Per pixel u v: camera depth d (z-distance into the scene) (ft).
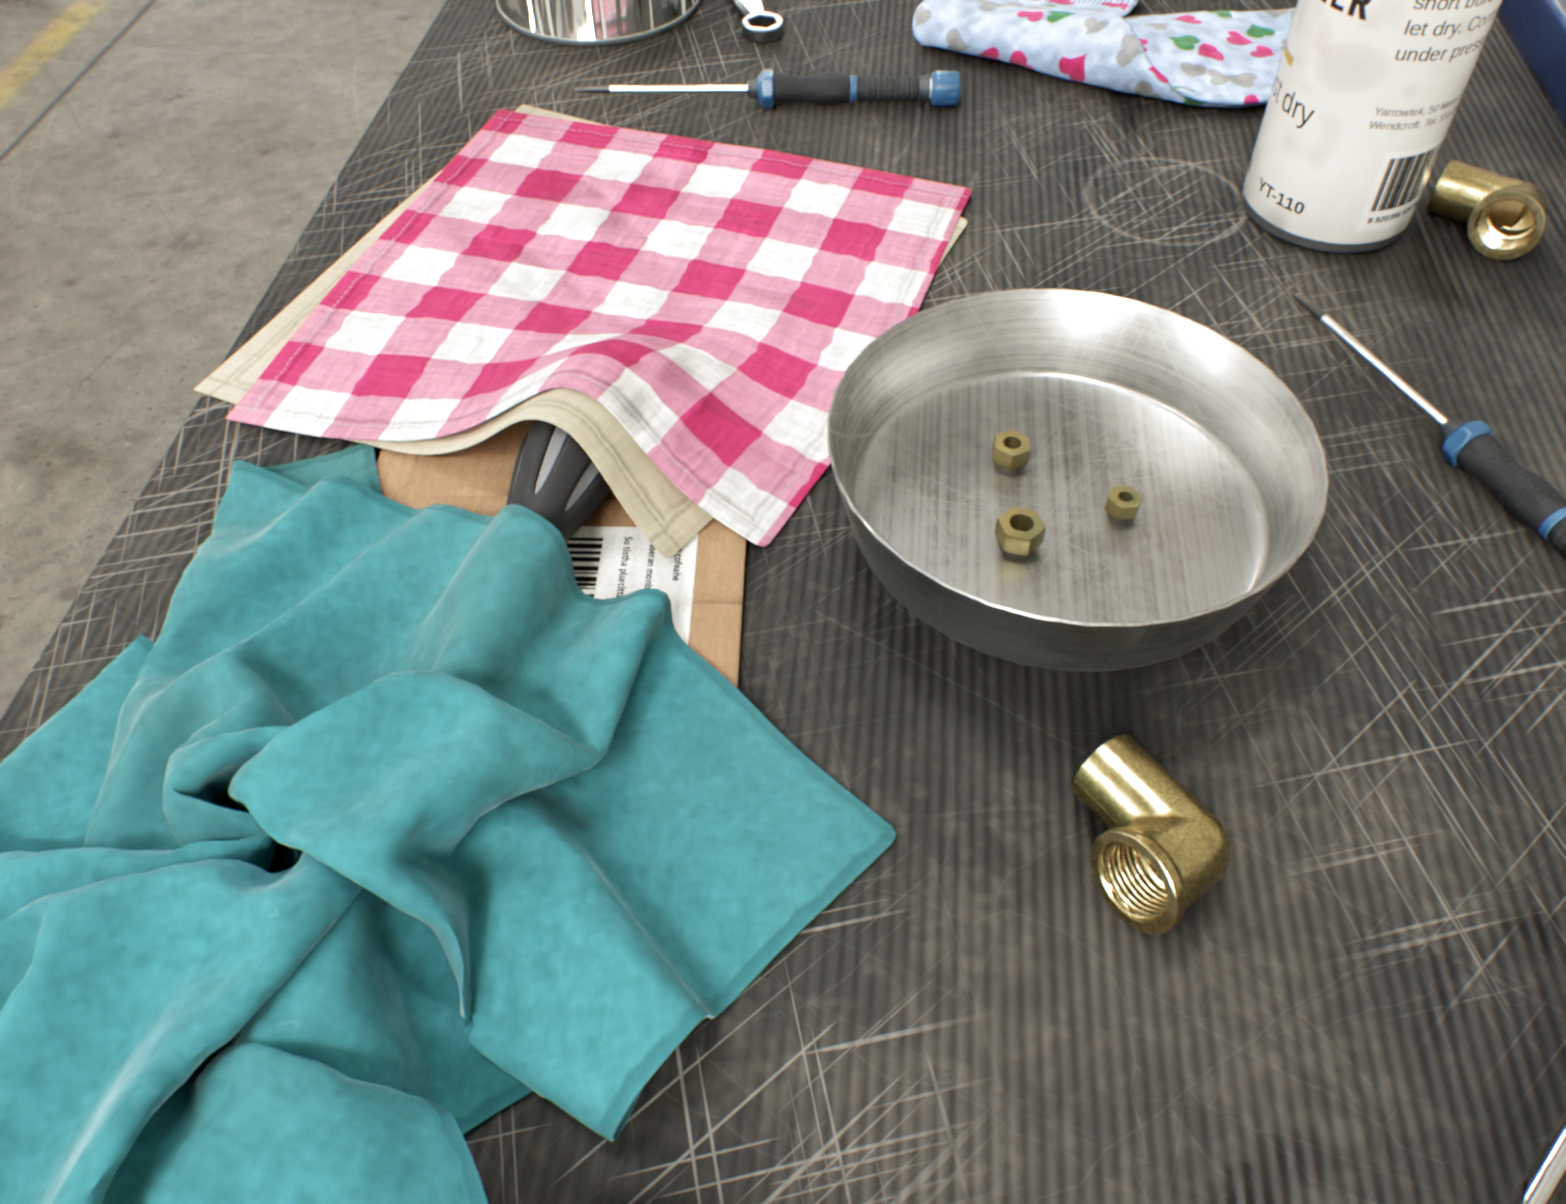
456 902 0.975
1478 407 1.452
